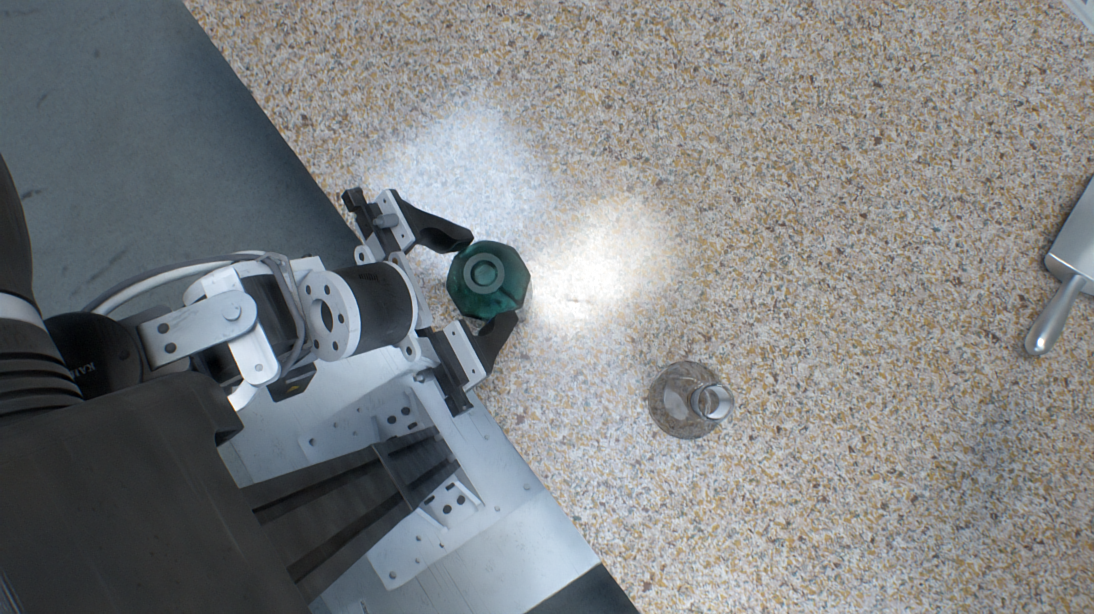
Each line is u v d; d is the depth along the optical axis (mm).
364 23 699
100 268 1395
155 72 1446
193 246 1400
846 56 692
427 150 682
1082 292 662
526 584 862
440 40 697
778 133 683
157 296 1387
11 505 146
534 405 651
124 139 1429
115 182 1417
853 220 672
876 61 692
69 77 1446
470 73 692
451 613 858
